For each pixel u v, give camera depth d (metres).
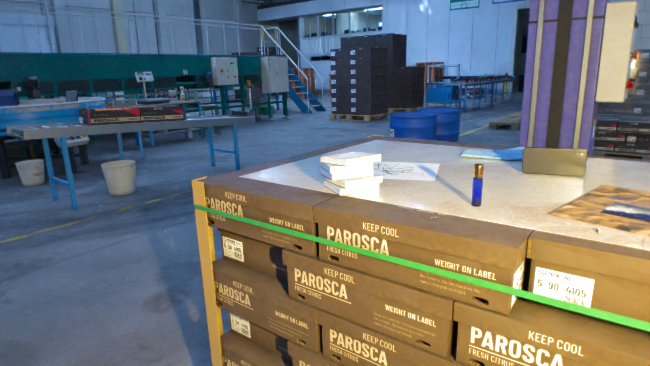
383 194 0.970
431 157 1.366
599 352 0.617
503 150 1.386
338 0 24.938
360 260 0.863
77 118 5.515
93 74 7.666
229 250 1.226
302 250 0.962
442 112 6.799
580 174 1.068
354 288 0.889
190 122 4.765
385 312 0.852
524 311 0.710
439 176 1.119
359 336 0.904
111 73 7.921
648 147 4.924
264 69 10.828
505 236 0.708
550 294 0.705
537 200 0.892
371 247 0.839
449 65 13.031
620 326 0.650
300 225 0.948
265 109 12.773
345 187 0.959
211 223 1.160
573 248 0.663
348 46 13.225
